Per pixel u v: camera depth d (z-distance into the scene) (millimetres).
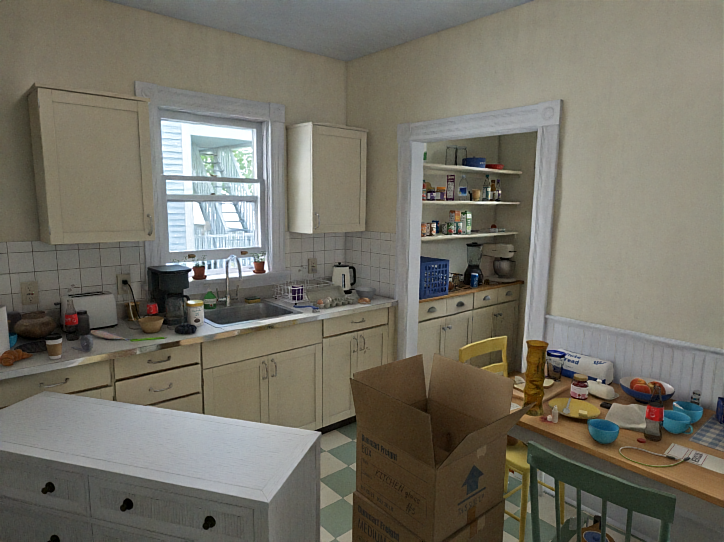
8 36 2385
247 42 3201
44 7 2464
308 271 3749
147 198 2604
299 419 3127
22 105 2455
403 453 1797
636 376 2338
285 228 3575
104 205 2478
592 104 2383
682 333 2177
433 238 3746
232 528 1396
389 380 2131
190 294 3142
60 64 2539
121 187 2520
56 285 2649
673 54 2106
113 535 1525
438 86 3094
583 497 2584
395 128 3416
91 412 1877
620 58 2269
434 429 2262
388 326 3559
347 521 2462
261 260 3473
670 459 1685
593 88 2373
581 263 2497
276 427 1775
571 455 1860
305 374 3113
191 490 1403
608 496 1303
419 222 3458
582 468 1346
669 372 2227
